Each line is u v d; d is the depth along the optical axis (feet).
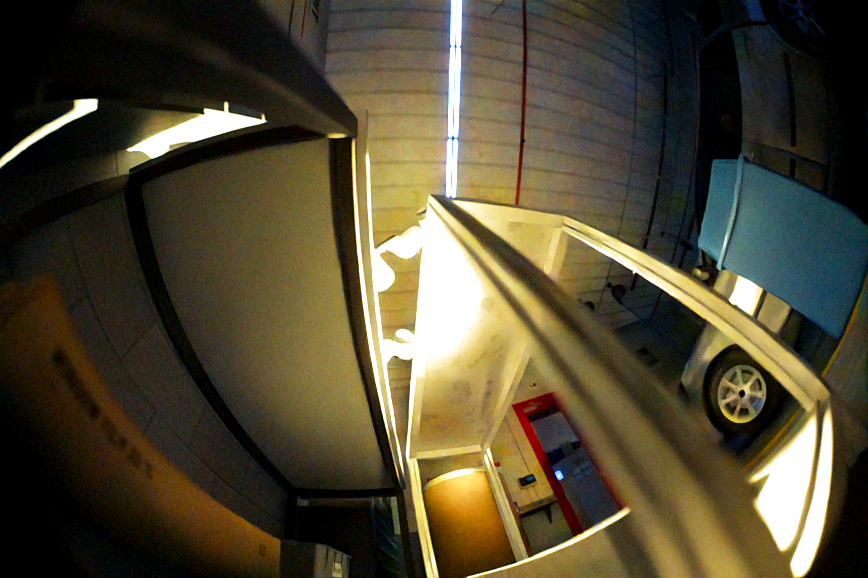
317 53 6.382
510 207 2.031
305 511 3.752
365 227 1.951
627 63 8.987
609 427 0.347
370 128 9.259
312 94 0.560
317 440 3.032
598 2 7.105
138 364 1.309
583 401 0.404
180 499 0.409
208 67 0.173
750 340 0.624
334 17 6.596
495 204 2.026
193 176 1.417
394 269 12.222
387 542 4.583
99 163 0.742
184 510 0.399
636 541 0.383
